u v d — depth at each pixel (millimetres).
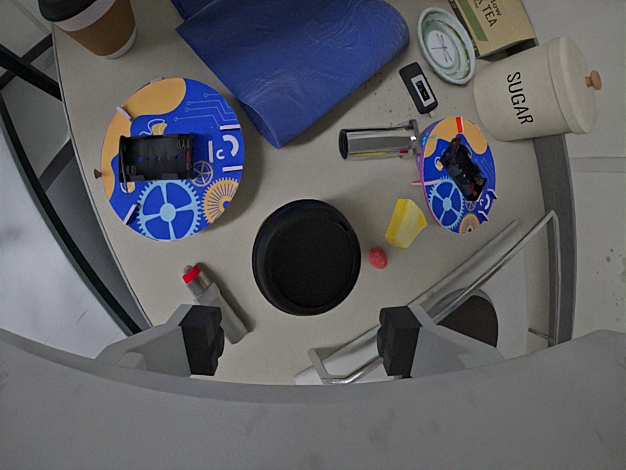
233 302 246
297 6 216
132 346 59
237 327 230
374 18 215
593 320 339
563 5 196
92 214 635
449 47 273
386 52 222
